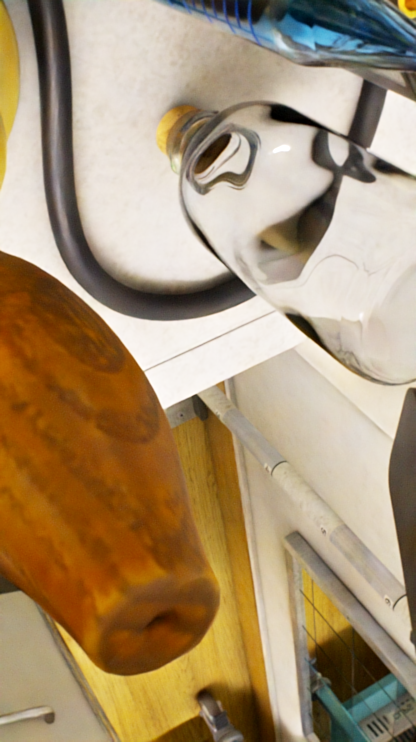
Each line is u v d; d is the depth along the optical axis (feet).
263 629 5.333
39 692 3.074
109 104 0.722
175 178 0.793
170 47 0.720
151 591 0.228
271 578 4.814
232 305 0.874
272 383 3.637
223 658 5.924
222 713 5.726
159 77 0.731
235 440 4.275
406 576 0.434
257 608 5.222
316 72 0.806
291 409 3.570
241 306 0.916
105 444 0.254
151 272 0.836
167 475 0.259
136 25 0.694
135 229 0.801
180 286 0.863
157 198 0.795
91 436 0.254
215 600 0.244
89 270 0.769
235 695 6.294
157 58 0.720
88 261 0.764
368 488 3.217
